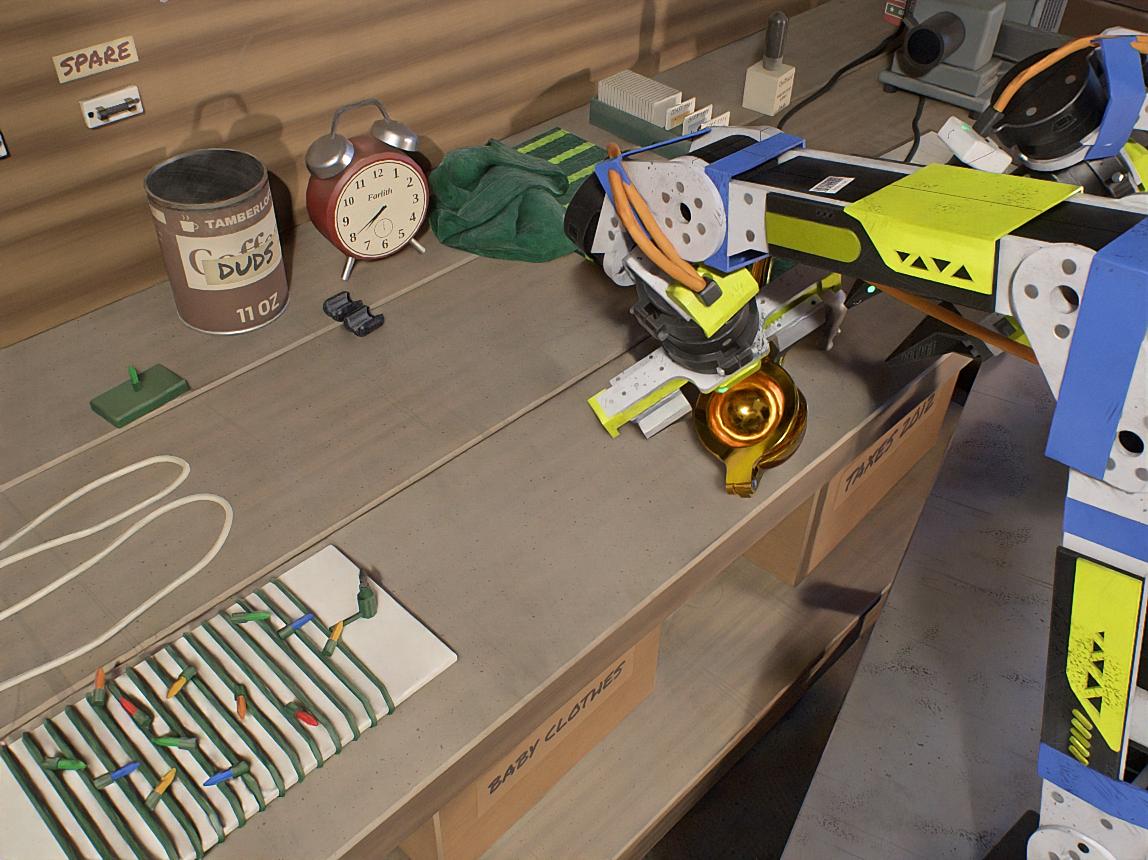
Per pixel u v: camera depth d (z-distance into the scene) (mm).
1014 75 711
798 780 1536
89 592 765
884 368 982
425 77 1171
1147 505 443
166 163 965
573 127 1335
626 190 588
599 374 966
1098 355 425
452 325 1016
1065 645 503
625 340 1005
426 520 825
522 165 1151
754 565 1535
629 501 846
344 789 654
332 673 698
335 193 997
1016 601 873
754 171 565
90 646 725
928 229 460
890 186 505
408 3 1108
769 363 780
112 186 971
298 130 1085
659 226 592
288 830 634
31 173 913
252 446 883
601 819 1238
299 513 827
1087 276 415
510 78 1263
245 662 703
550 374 964
